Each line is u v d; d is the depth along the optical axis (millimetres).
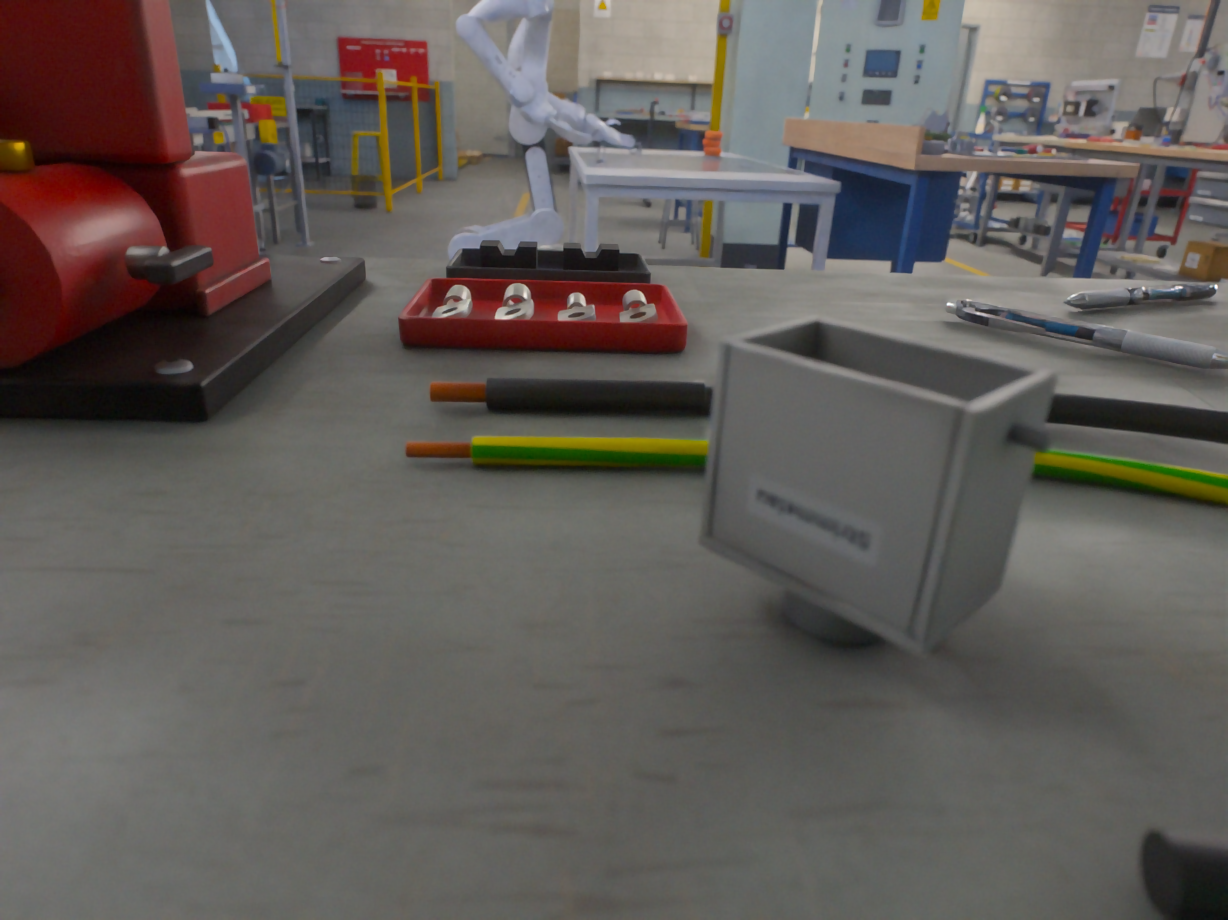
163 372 275
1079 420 290
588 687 157
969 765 142
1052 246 5718
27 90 302
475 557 199
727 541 177
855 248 3608
